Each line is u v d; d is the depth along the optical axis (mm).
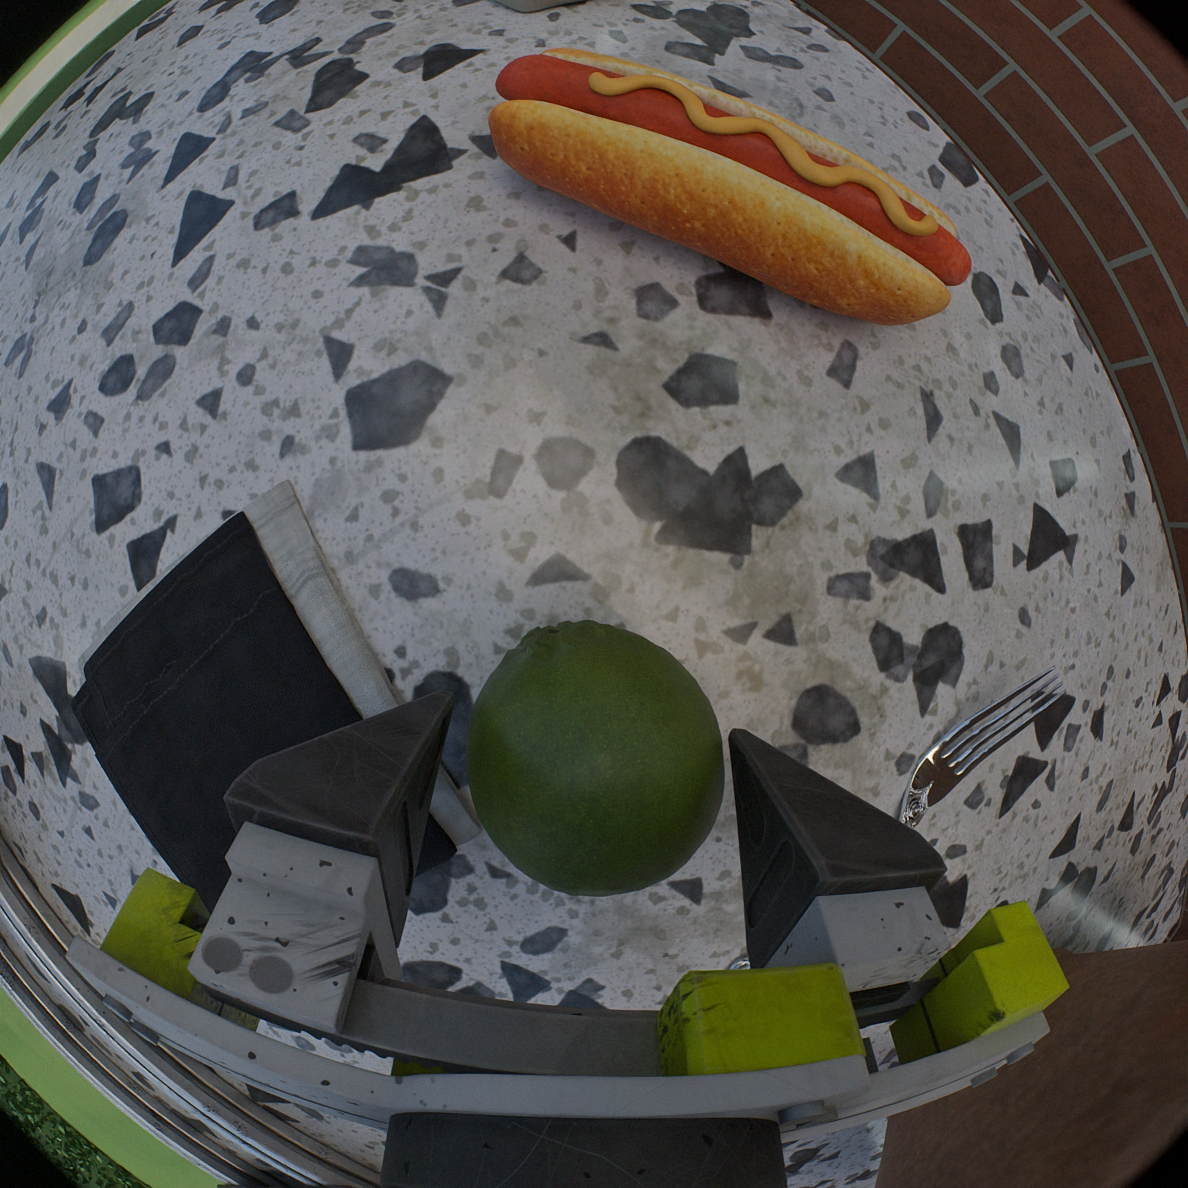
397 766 90
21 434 131
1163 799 223
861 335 167
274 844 67
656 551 166
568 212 153
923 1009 68
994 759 190
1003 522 180
